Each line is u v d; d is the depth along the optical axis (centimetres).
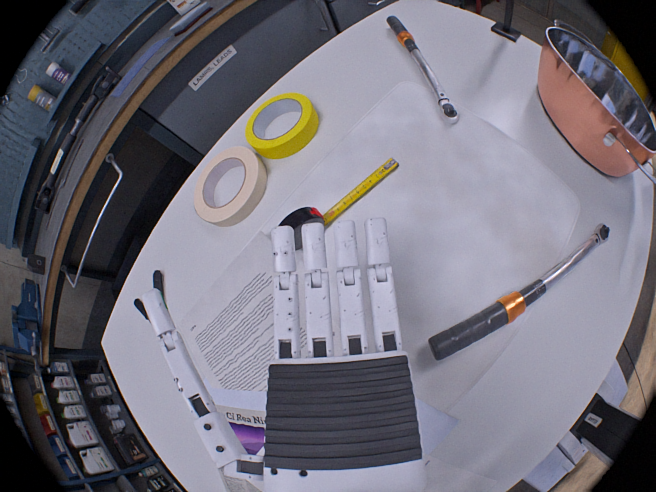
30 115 30.9
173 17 60.1
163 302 13.5
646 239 13.5
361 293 14.9
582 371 15.9
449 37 31.4
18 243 51.9
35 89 24.0
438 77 30.1
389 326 13.8
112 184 97.2
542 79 19.9
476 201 25.0
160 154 112.0
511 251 22.7
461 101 28.3
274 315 14.6
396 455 8.1
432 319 24.0
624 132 9.5
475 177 25.5
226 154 34.8
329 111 33.9
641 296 48.5
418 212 26.8
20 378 49.0
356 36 37.3
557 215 21.3
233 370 29.3
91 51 37.3
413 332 24.2
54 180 49.9
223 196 36.0
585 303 18.0
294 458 8.4
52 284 41.4
